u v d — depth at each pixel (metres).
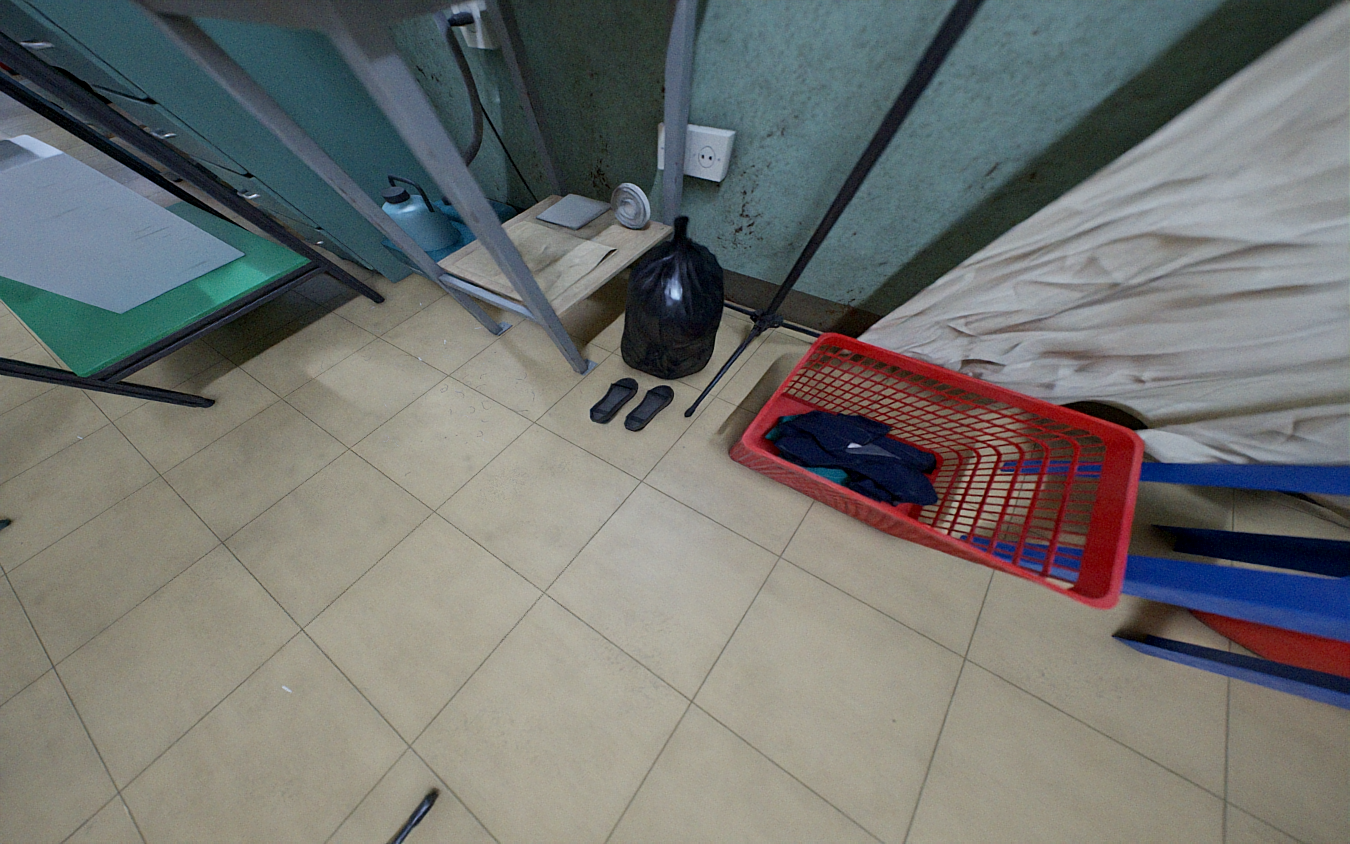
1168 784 0.461
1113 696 0.509
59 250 0.671
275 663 0.592
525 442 0.790
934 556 0.619
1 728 0.567
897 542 0.635
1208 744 0.478
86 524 0.747
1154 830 0.441
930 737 0.497
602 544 0.663
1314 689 0.376
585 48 0.556
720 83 0.507
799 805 0.470
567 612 0.607
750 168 0.602
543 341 0.952
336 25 0.214
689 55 0.449
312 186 0.817
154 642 0.620
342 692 0.565
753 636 0.573
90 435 0.873
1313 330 0.307
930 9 0.354
